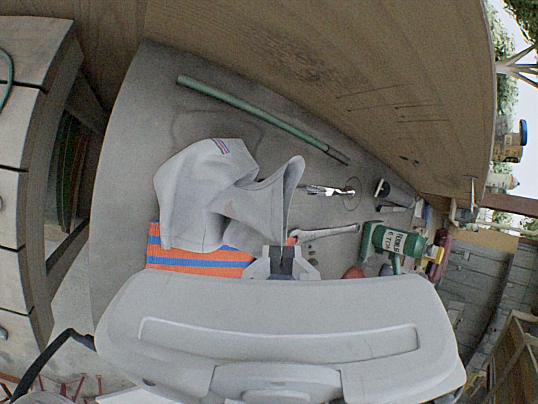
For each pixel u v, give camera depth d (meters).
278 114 0.374
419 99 0.234
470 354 1.952
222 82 0.306
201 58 0.278
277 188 0.207
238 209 0.212
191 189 0.300
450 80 0.163
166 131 0.274
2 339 0.110
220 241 0.342
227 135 0.328
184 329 0.088
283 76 0.299
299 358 0.074
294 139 0.404
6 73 0.104
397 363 0.061
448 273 2.915
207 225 0.291
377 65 0.205
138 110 0.246
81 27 0.201
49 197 0.429
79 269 0.826
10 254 0.151
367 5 0.122
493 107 0.153
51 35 0.134
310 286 0.110
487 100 0.150
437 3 0.081
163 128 0.271
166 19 0.183
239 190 0.254
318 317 0.091
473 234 1.496
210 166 0.282
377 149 0.516
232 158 0.300
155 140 0.268
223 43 0.235
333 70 0.248
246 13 0.171
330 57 0.222
